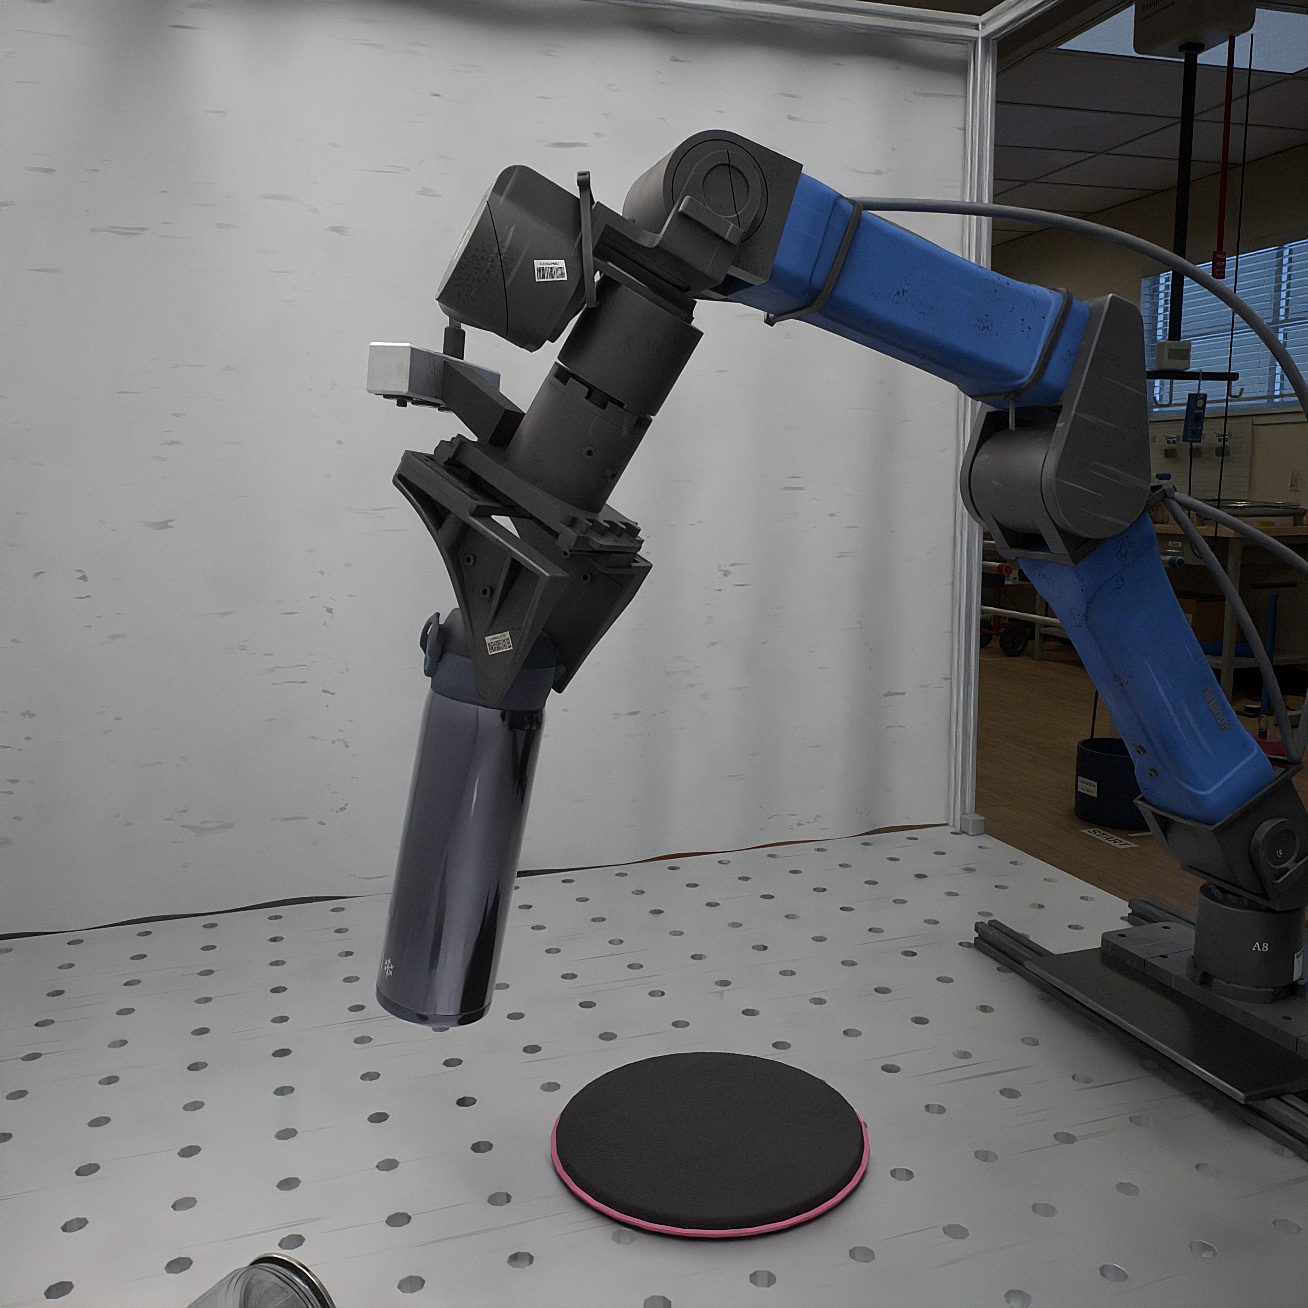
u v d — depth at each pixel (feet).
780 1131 2.116
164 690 3.237
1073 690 20.409
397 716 3.419
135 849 3.275
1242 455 21.116
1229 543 18.688
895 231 1.951
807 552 3.784
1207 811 2.307
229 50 3.060
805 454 3.735
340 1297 1.761
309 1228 1.924
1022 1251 1.844
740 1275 1.797
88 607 3.130
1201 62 15.550
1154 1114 2.229
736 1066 2.352
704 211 1.773
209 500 3.192
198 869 3.319
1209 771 2.301
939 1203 1.967
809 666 3.839
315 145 3.155
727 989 2.795
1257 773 2.316
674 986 2.816
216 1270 1.825
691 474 3.632
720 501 3.658
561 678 2.125
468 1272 1.813
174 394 3.132
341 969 2.939
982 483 2.233
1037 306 2.036
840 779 3.911
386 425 3.298
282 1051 2.536
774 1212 1.895
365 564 3.329
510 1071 2.424
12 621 3.090
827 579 3.806
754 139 3.524
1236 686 20.574
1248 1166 2.060
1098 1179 2.028
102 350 3.067
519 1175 2.062
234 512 3.222
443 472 1.890
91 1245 1.889
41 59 2.921
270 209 3.155
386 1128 2.217
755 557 3.713
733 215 1.804
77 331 3.033
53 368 3.021
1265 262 20.705
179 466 3.160
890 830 12.586
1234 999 2.436
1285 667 20.537
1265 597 20.893
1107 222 24.254
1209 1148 2.116
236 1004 2.751
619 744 3.650
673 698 3.722
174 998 2.787
